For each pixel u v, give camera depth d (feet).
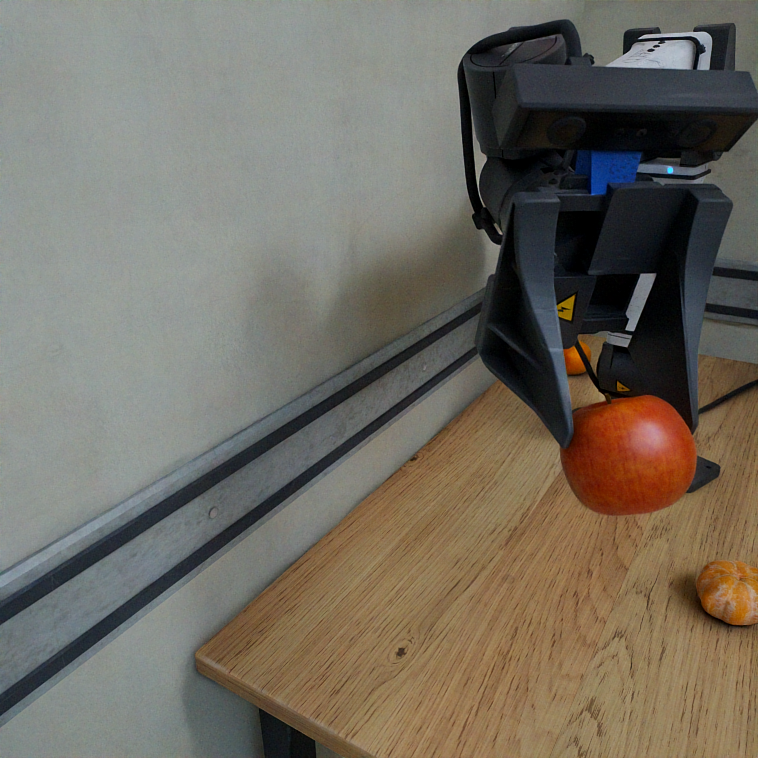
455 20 2.350
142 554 1.569
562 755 1.495
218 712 2.020
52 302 1.288
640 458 1.009
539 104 0.976
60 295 1.299
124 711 1.683
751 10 3.041
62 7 1.186
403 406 2.528
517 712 1.598
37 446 1.325
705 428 2.873
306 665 1.737
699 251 1.118
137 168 1.385
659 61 1.714
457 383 3.039
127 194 1.378
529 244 1.062
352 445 2.268
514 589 1.984
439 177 2.490
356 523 2.292
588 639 1.803
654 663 1.726
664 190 1.102
